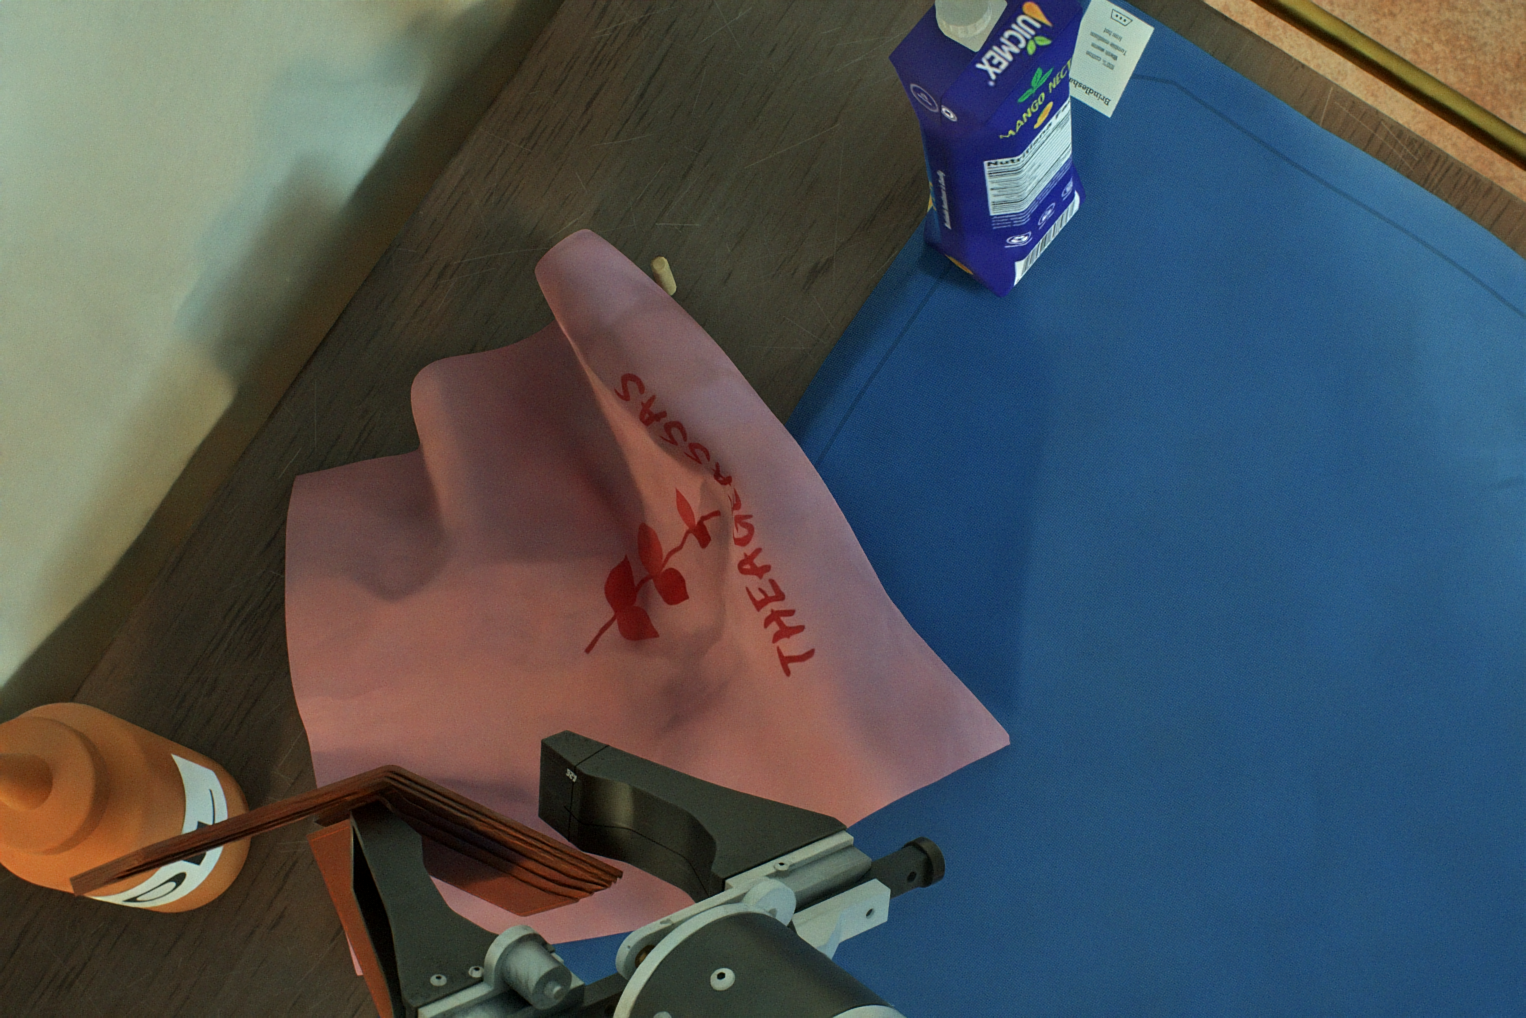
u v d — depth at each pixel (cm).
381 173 103.2
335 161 98.7
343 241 103.9
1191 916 94.2
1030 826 95.1
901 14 100.5
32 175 79.3
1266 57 99.3
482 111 108.8
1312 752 94.8
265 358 103.8
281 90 91.1
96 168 82.6
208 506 99.1
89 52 78.0
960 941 94.5
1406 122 176.7
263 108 90.7
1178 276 98.0
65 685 104.8
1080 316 98.0
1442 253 97.5
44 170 79.8
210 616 98.4
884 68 100.2
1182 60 99.3
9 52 74.0
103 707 98.1
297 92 92.3
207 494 106.6
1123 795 95.1
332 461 99.0
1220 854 94.4
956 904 94.7
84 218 83.8
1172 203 98.4
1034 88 83.9
